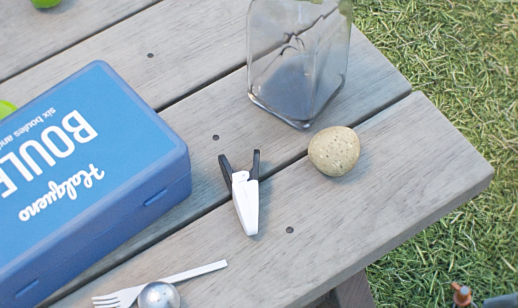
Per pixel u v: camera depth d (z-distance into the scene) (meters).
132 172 1.026
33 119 1.062
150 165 1.031
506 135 2.049
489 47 2.166
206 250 1.082
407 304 1.849
